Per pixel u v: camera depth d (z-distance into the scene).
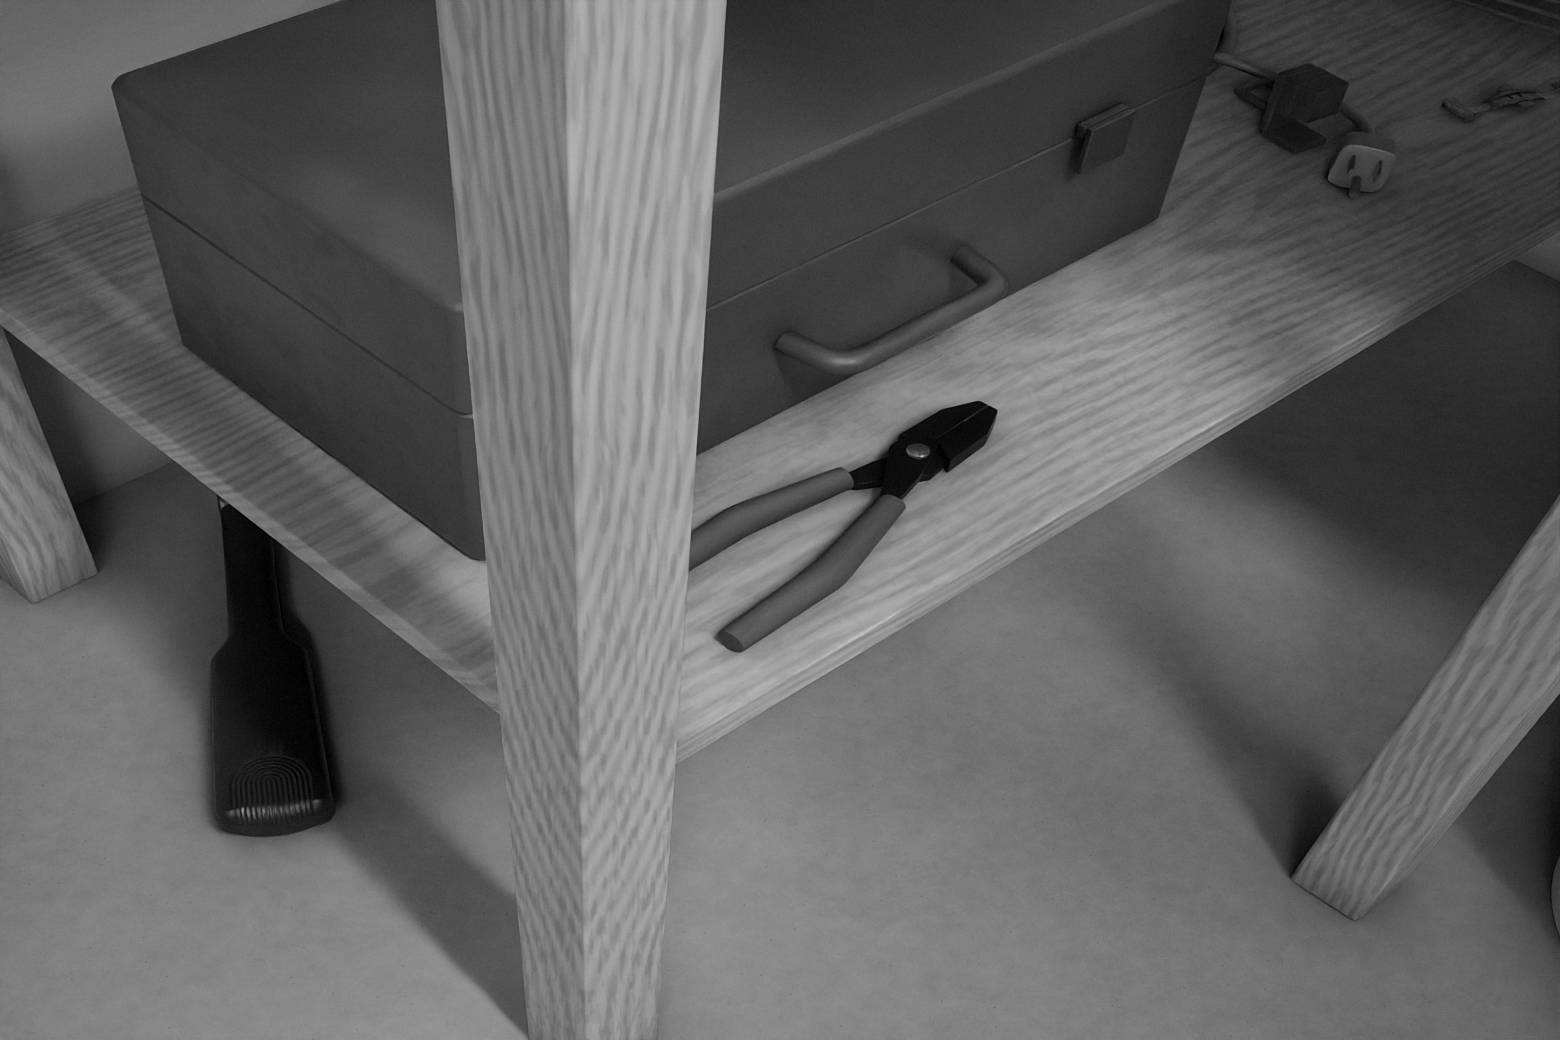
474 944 0.954
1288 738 1.074
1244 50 1.092
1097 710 1.080
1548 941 0.990
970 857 1.007
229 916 0.957
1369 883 0.960
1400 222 0.985
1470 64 1.095
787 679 0.753
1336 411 1.268
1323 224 0.980
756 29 0.788
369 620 1.097
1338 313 0.931
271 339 0.785
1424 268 0.959
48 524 1.052
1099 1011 0.947
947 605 1.129
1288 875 1.010
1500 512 1.210
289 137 0.718
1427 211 0.993
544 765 0.658
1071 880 1.000
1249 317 0.925
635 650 0.597
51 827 0.988
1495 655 0.799
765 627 0.757
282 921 0.957
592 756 0.633
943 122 0.770
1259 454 1.235
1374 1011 0.956
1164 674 1.102
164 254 0.809
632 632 0.587
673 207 0.443
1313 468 1.229
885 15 0.801
